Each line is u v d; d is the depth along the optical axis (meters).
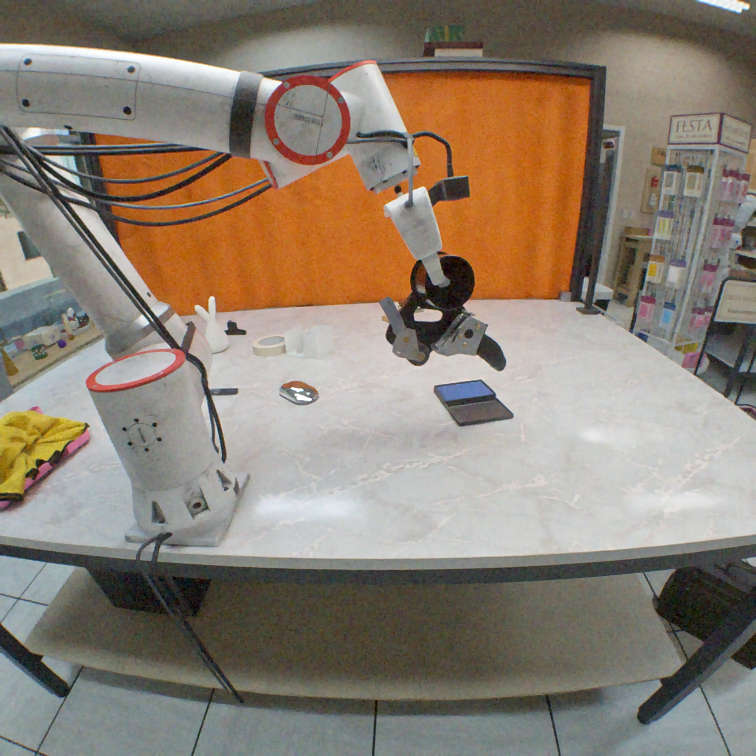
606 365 0.874
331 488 0.555
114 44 3.124
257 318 1.391
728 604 0.917
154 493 0.438
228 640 0.947
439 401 0.761
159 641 0.939
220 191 1.290
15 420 0.629
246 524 0.499
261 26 3.372
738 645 0.601
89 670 1.058
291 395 0.784
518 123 1.120
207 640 0.946
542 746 0.850
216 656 0.908
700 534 0.422
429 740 0.898
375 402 0.772
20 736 0.841
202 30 3.382
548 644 0.886
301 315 1.381
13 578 1.363
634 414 0.677
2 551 0.524
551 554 0.429
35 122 0.258
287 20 3.336
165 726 0.930
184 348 0.476
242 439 0.681
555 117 1.100
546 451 0.599
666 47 3.078
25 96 0.232
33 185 0.351
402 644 0.924
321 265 1.416
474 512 0.496
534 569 0.460
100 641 0.928
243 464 0.616
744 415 0.648
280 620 0.998
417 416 0.716
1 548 0.519
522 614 0.967
